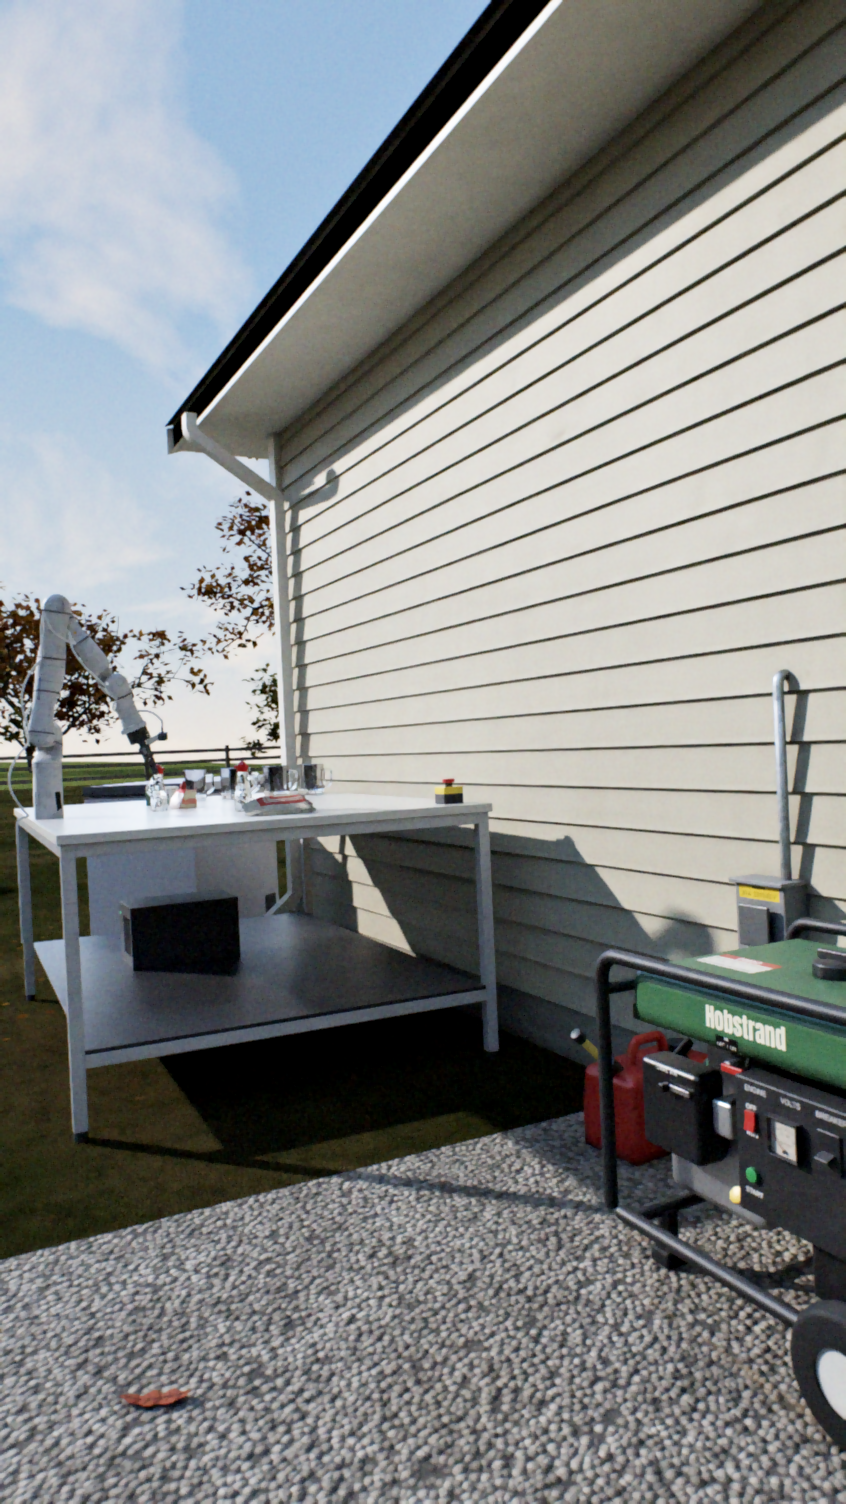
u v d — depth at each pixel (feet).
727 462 7.937
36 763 10.932
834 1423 4.470
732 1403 4.833
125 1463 4.609
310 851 16.496
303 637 16.279
